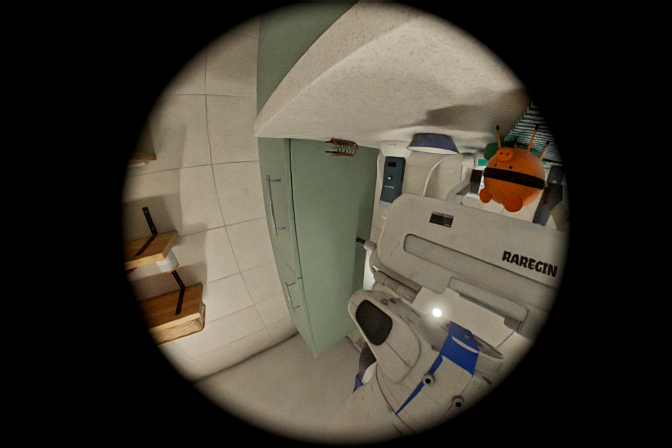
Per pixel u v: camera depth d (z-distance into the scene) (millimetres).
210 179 545
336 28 52
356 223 649
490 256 80
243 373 841
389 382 69
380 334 87
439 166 417
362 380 177
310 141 400
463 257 92
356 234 674
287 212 437
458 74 52
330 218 545
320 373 943
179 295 513
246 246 750
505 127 98
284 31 114
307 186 444
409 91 82
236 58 419
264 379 838
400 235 126
